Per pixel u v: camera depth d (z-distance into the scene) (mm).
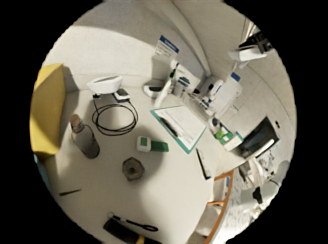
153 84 514
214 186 1037
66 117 114
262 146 1913
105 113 201
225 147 2282
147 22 168
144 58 333
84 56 134
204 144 317
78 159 88
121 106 253
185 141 269
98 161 112
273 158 905
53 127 59
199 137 333
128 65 309
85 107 172
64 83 122
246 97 1675
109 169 114
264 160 1266
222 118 2495
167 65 477
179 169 183
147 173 145
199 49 442
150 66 401
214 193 914
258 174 458
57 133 71
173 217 85
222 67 542
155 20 172
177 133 254
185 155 227
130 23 141
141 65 358
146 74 431
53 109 63
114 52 212
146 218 72
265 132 1969
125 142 174
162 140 233
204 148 296
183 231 59
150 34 231
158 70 466
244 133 1967
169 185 142
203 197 136
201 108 766
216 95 1163
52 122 57
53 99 62
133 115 241
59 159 57
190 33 277
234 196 198
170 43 330
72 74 140
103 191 79
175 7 108
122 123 209
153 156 182
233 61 313
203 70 899
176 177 163
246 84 1541
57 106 82
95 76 218
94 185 77
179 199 121
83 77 178
